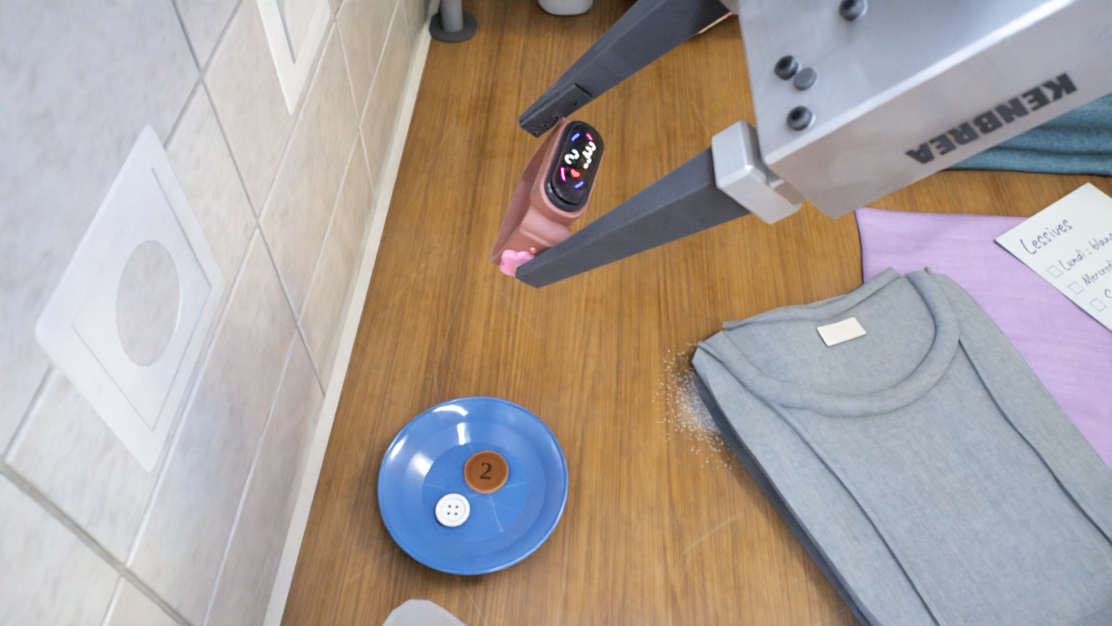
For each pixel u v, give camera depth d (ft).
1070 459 1.465
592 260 0.909
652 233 0.846
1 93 0.612
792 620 1.325
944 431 1.495
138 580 0.879
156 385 0.876
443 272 1.734
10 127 0.624
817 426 1.486
